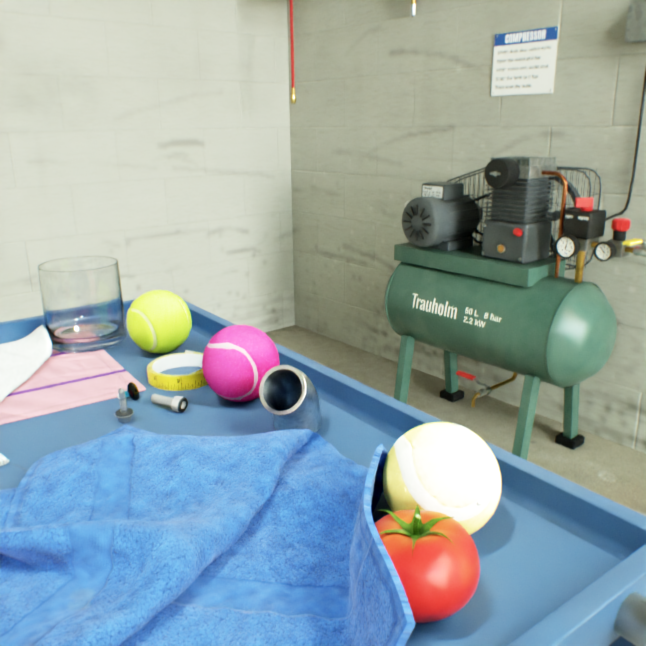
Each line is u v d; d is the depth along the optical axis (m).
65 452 0.436
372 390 0.532
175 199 2.861
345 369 2.832
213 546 0.343
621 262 2.028
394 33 2.548
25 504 0.393
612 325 1.856
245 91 2.967
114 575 0.325
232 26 2.855
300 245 3.288
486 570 0.350
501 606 0.324
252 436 0.444
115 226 2.713
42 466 0.430
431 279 2.132
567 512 0.388
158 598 0.307
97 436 0.506
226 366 0.532
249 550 0.362
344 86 2.821
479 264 1.993
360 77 2.738
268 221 3.208
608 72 1.945
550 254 2.212
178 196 2.867
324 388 0.574
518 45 2.148
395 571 0.277
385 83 2.635
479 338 1.978
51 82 2.433
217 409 0.552
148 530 0.332
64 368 0.647
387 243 2.805
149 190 2.775
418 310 2.148
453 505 0.344
